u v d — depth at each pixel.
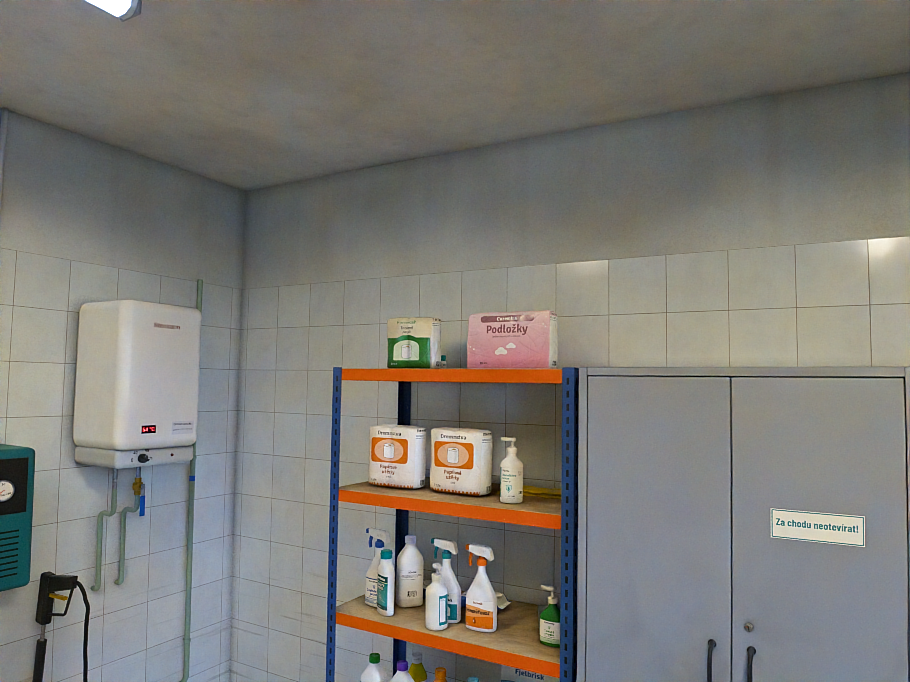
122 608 2.637
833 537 1.503
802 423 1.553
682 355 2.184
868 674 1.449
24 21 1.713
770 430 1.587
